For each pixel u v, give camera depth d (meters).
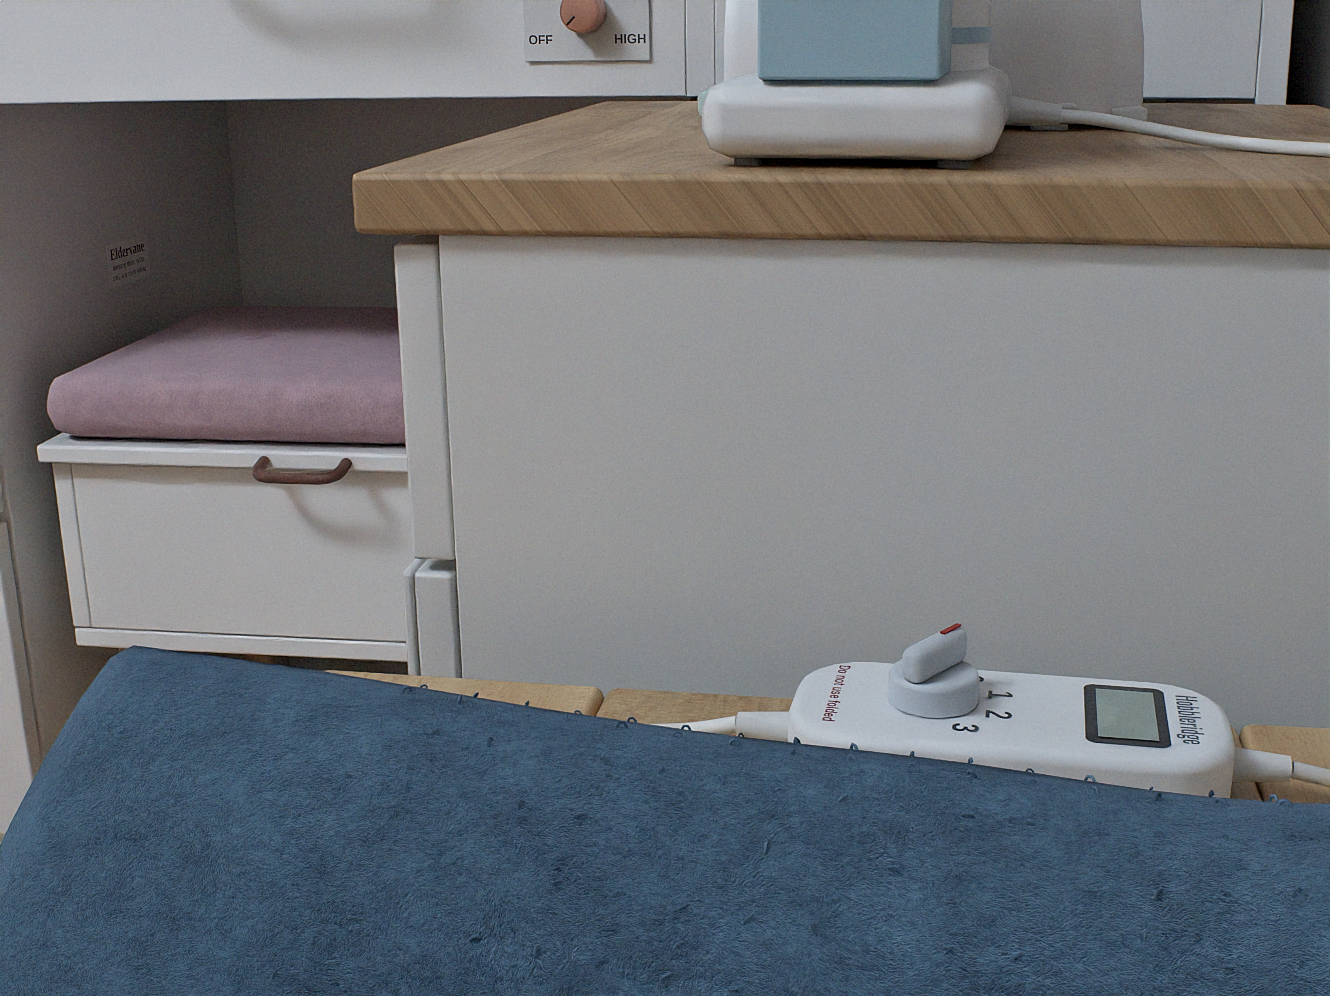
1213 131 0.702
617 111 0.861
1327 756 0.494
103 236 1.273
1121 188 0.518
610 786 0.320
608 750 0.329
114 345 1.298
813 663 0.591
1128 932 0.286
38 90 1.060
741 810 0.314
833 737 0.461
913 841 0.307
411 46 1.008
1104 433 0.547
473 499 0.595
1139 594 0.562
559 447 0.583
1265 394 0.534
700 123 0.767
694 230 0.546
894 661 0.585
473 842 0.312
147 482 1.147
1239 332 0.529
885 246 0.541
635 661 0.603
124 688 0.353
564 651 0.607
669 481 0.580
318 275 1.511
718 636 0.594
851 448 0.564
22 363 1.167
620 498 0.585
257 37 1.023
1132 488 0.551
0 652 1.175
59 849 0.327
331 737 0.333
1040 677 0.496
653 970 0.291
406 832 0.314
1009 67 0.699
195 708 0.344
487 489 0.593
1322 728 0.513
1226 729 0.460
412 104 1.447
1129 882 0.294
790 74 0.542
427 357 0.584
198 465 1.125
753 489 0.575
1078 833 0.305
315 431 1.110
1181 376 0.537
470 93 1.011
